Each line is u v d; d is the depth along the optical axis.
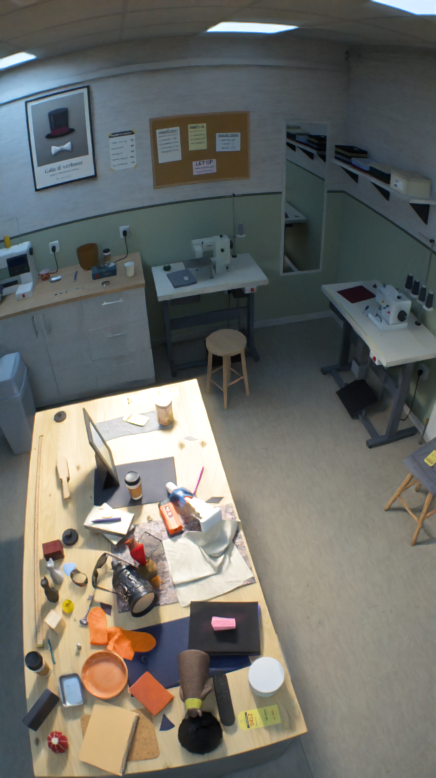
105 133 2.850
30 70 2.329
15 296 3.075
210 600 1.368
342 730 1.692
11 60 1.900
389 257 3.199
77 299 2.984
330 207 3.732
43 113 2.579
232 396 3.552
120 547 1.514
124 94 2.701
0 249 3.111
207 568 1.451
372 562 2.415
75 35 1.708
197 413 2.042
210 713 1.056
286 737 1.013
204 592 1.386
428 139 2.325
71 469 1.793
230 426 3.301
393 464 2.973
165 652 1.227
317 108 3.127
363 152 3.041
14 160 2.726
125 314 3.192
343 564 2.422
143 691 1.108
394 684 1.841
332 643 2.062
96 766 0.920
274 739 1.011
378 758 1.547
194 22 1.912
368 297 3.165
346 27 1.856
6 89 2.349
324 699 1.831
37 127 2.630
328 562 2.439
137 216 3.342
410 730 1.629
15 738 1.577
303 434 3.223
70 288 3.085
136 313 3.214
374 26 1.641
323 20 1.727
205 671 1.109
